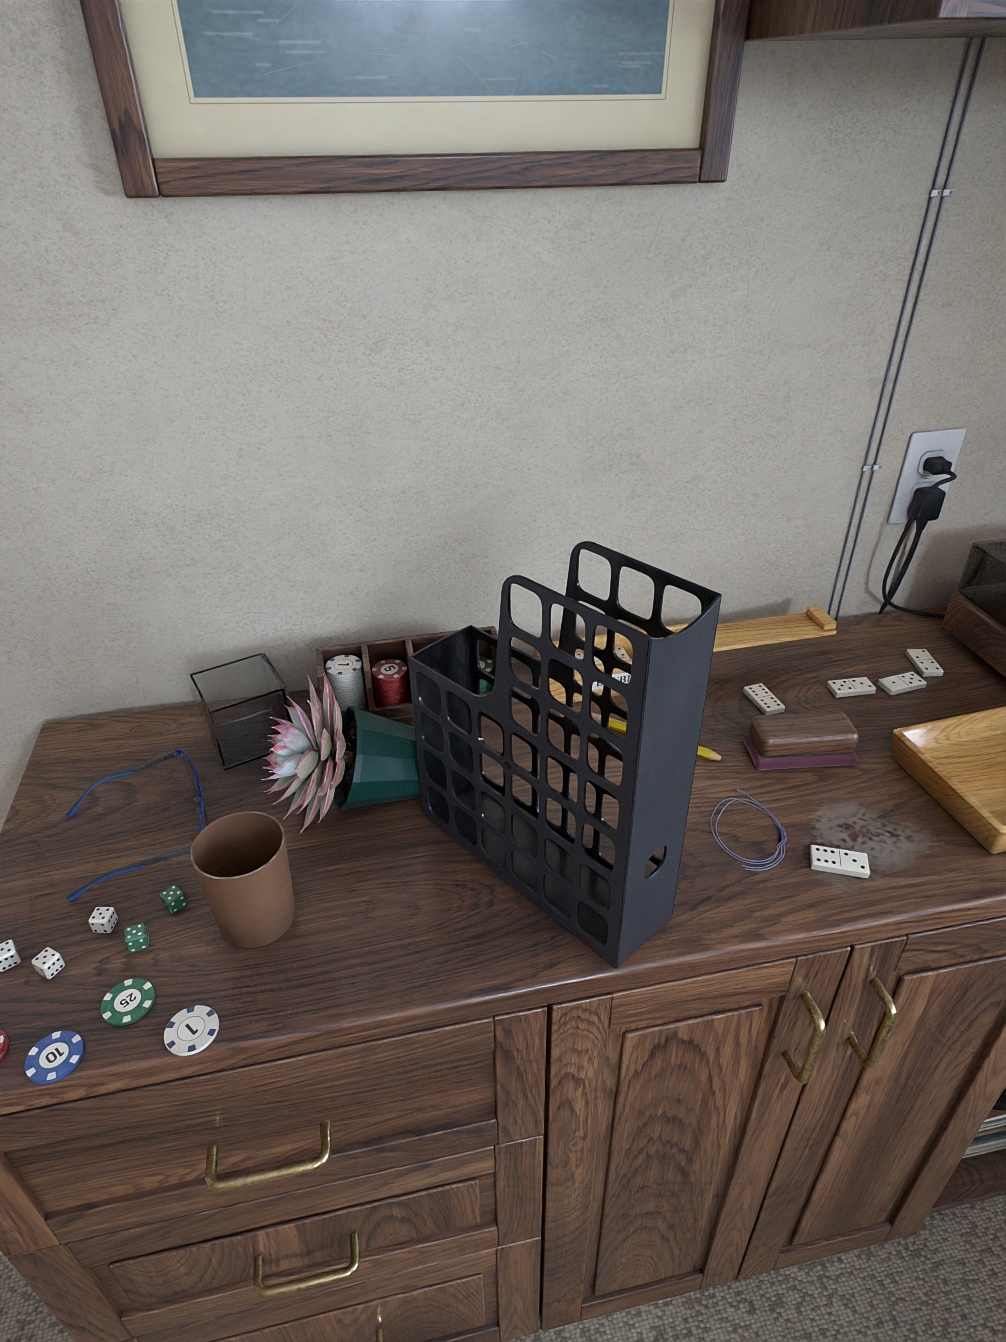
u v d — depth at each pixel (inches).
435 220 29.49
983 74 30.53
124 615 35.39
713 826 30.97
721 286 32.81
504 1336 41.16
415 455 34.08
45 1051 23.96
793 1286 45.90
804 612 40.19
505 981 25.73
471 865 29.58
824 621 38.75
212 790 32.96
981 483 40.68
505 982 25.70
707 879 28.91
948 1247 47.35
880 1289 45.75
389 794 30.64
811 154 30.82
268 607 36.55
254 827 27.23
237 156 26.99
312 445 33.00
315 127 26.98
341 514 34.85
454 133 27.84
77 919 27.92
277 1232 30.85
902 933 28.05
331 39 25.83
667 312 32.95
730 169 30.53
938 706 36.71
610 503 37.14
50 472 31.57
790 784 32.76
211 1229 29.58
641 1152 33.33
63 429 30.82
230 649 37.33
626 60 27.70
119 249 28.06
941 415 38.10
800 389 35.95
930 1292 45.63
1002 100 31.15
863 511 40.00
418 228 29.52
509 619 22.59
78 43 24.99
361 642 36.19
